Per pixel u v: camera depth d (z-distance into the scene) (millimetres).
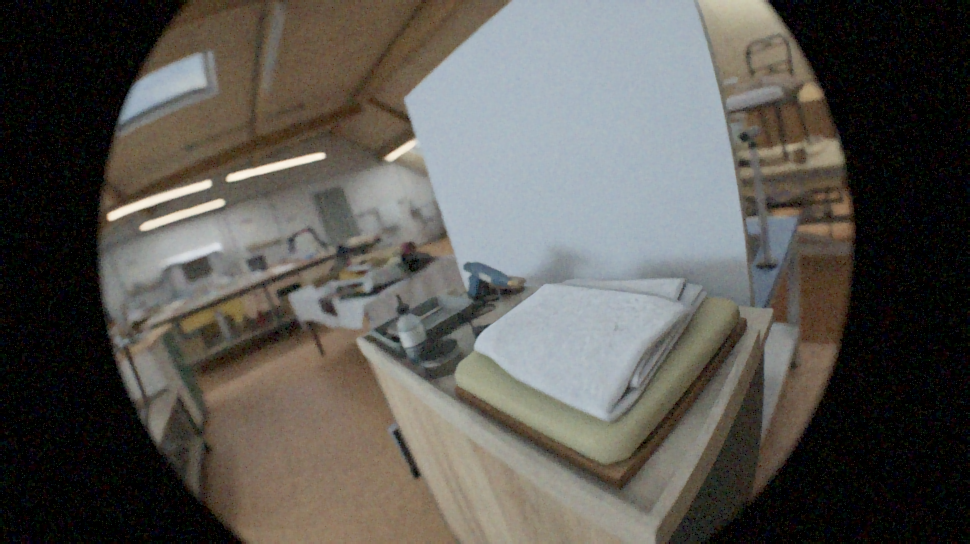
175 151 3928
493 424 492
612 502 289
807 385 1180
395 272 2288
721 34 3029
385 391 935
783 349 1182
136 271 5298
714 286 741
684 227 755
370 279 2315
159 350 2167
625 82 742
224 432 2297
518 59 953
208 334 4342
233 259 6363
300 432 2089
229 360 4074
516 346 501
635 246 877
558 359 443
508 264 1348
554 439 402
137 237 5304
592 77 800
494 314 892
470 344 768
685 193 727
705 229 717
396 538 1179
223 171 6134
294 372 3121
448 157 1414
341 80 4794
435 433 680
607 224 922
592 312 517
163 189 3997
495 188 1244
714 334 441
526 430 436
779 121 1858
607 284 631
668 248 805
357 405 2249
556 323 515
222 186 6278
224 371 3700
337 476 1607
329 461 1739
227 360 4098
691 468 291
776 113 1856
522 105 1006
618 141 811
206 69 2673
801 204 1872
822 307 1591
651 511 289
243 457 1933
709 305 505
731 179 639
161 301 5363
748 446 501
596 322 483
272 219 6847
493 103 1098
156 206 5551
